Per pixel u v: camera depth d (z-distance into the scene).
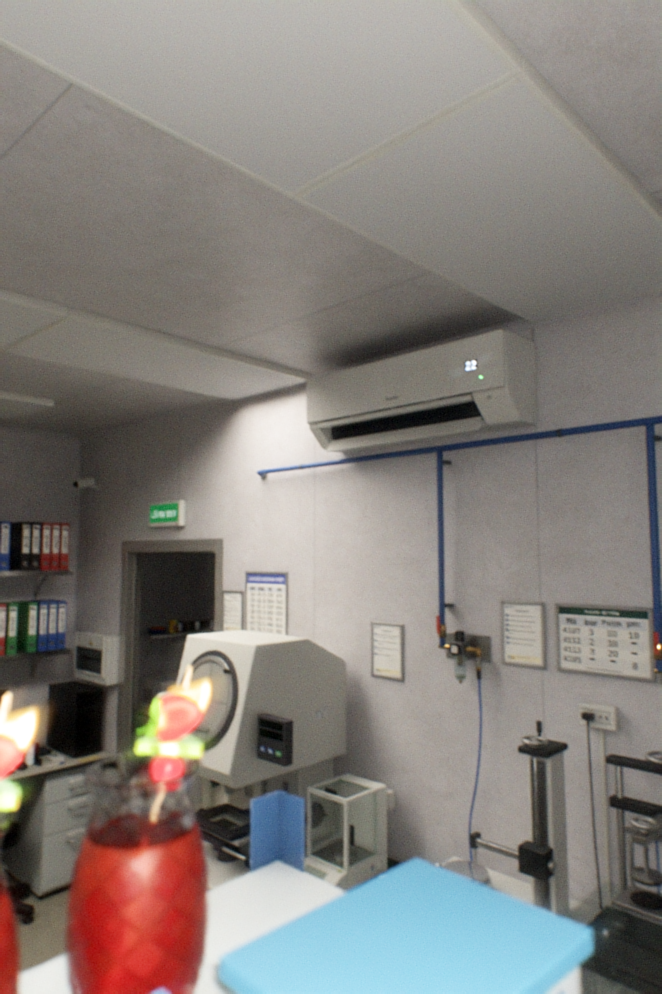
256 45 1.134
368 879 2.592
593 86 1.284
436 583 2.749
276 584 3.407
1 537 4.262
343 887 2.491
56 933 3.689
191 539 3.943
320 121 1.328
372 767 2.918
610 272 2.033
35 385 3.507
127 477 4.495
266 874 0.603
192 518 3.955
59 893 4.120
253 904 0.551
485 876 2.226
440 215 1.691
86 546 4.827
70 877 4.146
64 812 4.140
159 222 1.796
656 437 2.155
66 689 4.418
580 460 2.367
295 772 2.872
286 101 1.271
